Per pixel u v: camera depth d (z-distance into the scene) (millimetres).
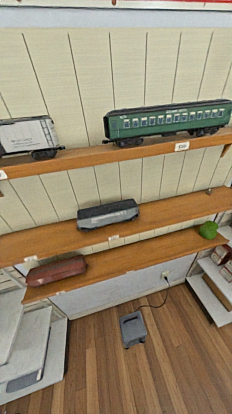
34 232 514
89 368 980
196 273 1349
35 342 789
